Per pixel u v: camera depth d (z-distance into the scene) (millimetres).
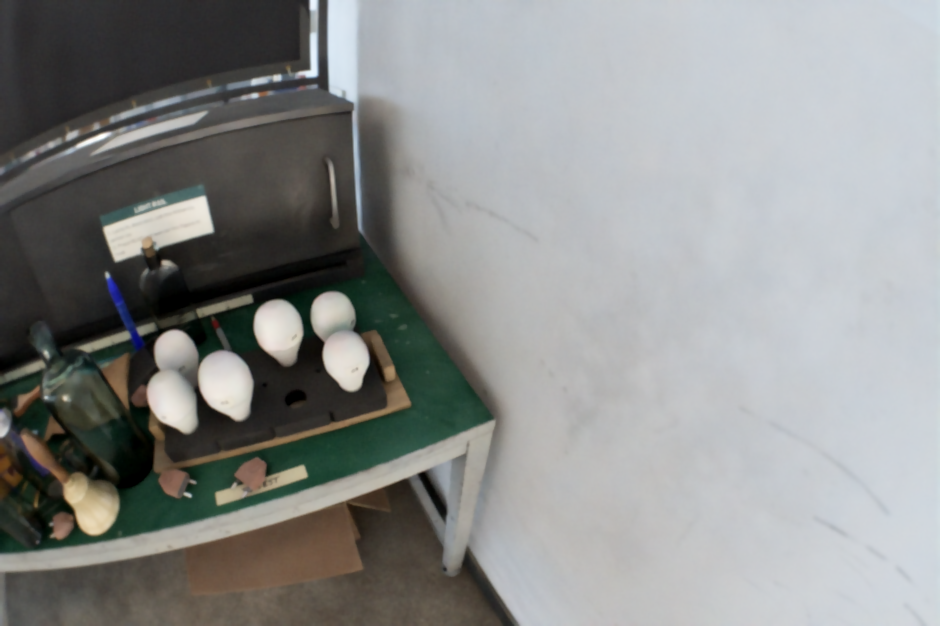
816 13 99
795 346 178
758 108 159
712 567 253
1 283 349
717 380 237
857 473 137
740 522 226
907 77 68
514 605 749
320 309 486
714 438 246
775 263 181
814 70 118
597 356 350
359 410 479
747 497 220
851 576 127
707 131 196
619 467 353
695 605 272
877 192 110
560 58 281
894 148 92
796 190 156
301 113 519
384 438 472
